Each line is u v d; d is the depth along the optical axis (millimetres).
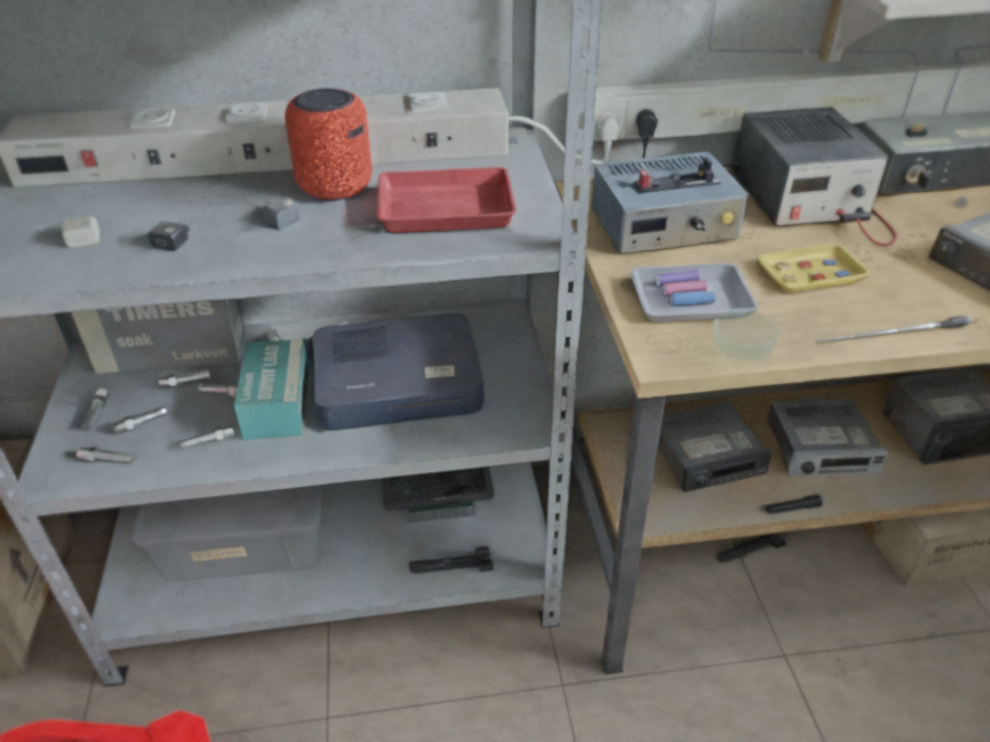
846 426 1811
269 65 1437
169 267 1176
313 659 1725
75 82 1412
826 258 1402
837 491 1742
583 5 987
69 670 1713
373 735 1604
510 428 1480
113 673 1663
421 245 1218
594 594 1840
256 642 1756
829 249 1409
